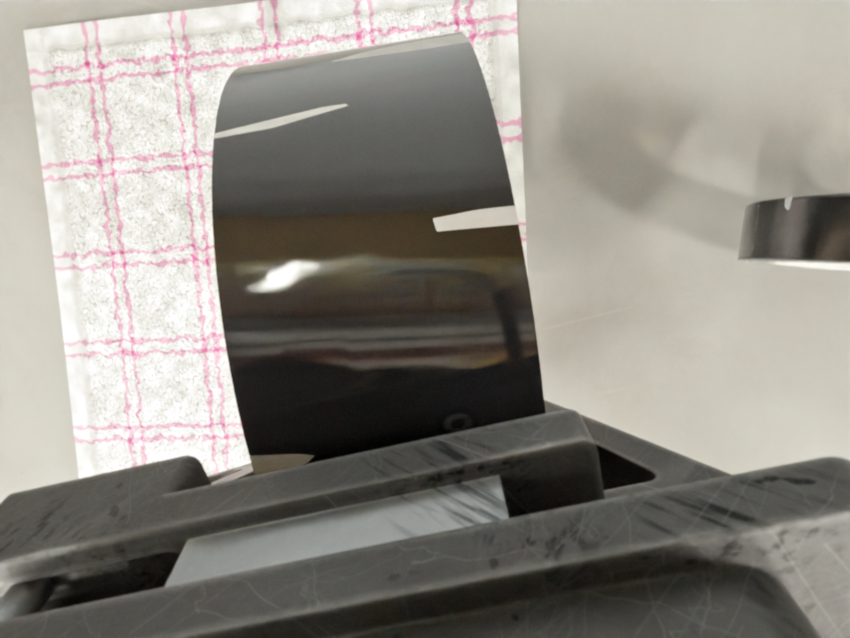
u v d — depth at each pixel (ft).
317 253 0.293
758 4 0.777
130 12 0.900
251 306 0.291
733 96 0.794
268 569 0.198
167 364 0.945
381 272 0.291
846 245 0.540
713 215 0.815
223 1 0.878
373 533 0.213
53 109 0.922
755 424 0.838
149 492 0.260
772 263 0.732
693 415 0.849
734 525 0.168
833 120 0.780
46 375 0.993
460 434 0.242
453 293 0.289
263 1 0.857
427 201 0.296
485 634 0.170
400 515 0.218
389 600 0.175
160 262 0.926
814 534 0.167
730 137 0.800
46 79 0.918
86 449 0.984
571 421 0.232
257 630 0.179
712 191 0.811
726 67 0.791
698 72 0.797
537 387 0.295
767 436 0.838
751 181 0.803
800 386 0.824
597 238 0.840
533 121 0.834
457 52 0.352
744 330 0.826
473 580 0.173
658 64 0.803
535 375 0.293
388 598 0.175
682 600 0.164
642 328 0.845
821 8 0.768
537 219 0.849
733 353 0.832
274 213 0.299
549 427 0.232
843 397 0.818
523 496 0.230
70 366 0.970
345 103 0.328
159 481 0.266
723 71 0.792
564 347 0.864
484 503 0.213
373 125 0.316
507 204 0.294
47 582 0.254
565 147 0.832
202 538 0.234
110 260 0.938
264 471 0.304
